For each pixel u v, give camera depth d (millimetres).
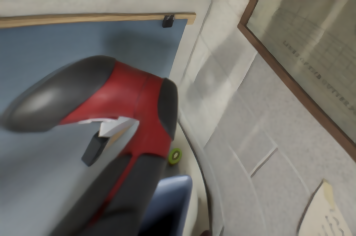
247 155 584
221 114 675
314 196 430
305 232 449
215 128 704
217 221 670
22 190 614
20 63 450
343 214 396
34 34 427
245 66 600
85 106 290
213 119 712
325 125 403
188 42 783
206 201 694
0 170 581
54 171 630
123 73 320
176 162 707
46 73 483
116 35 533
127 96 301
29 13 425
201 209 680
